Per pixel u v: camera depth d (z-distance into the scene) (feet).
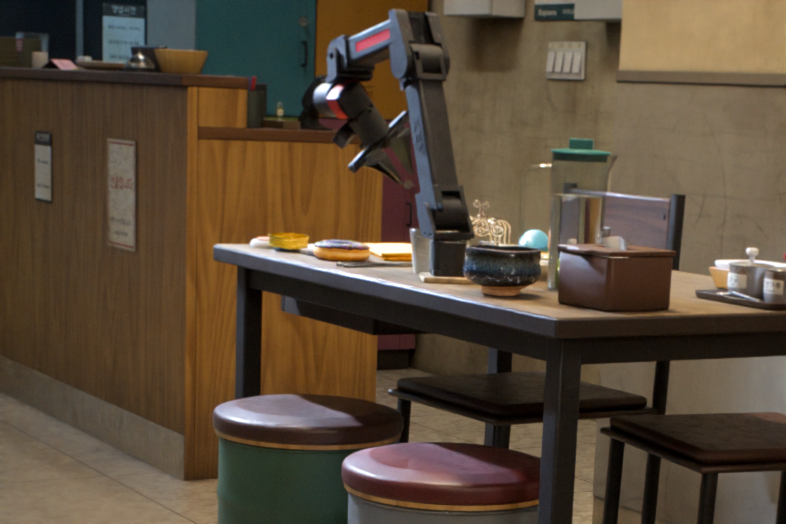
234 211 16.022
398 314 10.491
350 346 16.889
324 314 11.951
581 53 19.995
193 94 15.608
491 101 21.633
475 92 21.909
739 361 13.384
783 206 12.856
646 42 14.019
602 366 14.812
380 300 10.650
